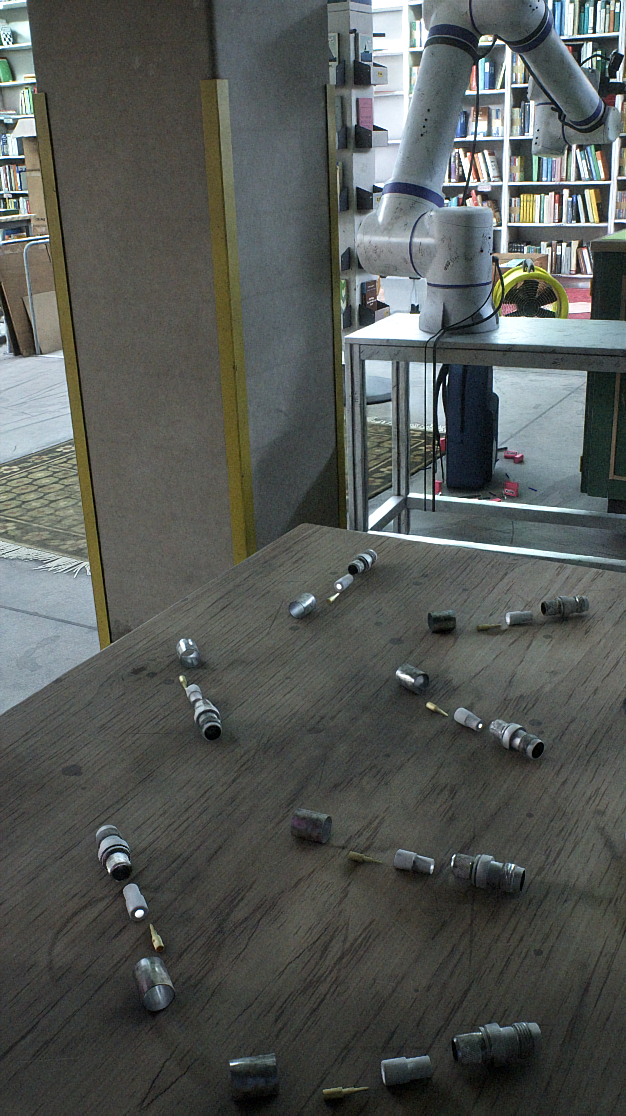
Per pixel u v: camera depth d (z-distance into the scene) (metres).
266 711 0.559
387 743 0.525
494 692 0.568
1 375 5.561
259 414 1.976
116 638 2.273
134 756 0.522
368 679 0.587
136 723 0.552
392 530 3.154
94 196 1.902
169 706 0.567
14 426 4.519
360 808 0.475
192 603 0.693
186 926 0.407
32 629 2.599
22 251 6.034
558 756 0.508
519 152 7.860
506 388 4.834
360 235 2.634
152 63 1.751
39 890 0.430
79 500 3.524
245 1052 0.349
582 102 2.836
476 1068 0.340
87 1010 0.369
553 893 0.417
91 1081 0.340
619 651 0.607
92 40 1.792
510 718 0.542
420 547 0.772
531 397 4.654
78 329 2.028
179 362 1.936
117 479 2.112
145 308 1.932
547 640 0.624
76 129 1.871
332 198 2.085
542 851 0.441
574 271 7.740
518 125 7.595
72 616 2.662
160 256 1.876
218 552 2.047
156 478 2.060
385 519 2.876
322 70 1.985
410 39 7.762
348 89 4.271
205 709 0.538
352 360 2.574
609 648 0.611
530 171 7.890
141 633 0.654
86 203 1.916
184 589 2.125
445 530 3.137
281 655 0.619
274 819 0.469
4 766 0.518
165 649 0.632
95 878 0.436
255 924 0.407
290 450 2.098
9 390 5.204
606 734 0.525
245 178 1.819
